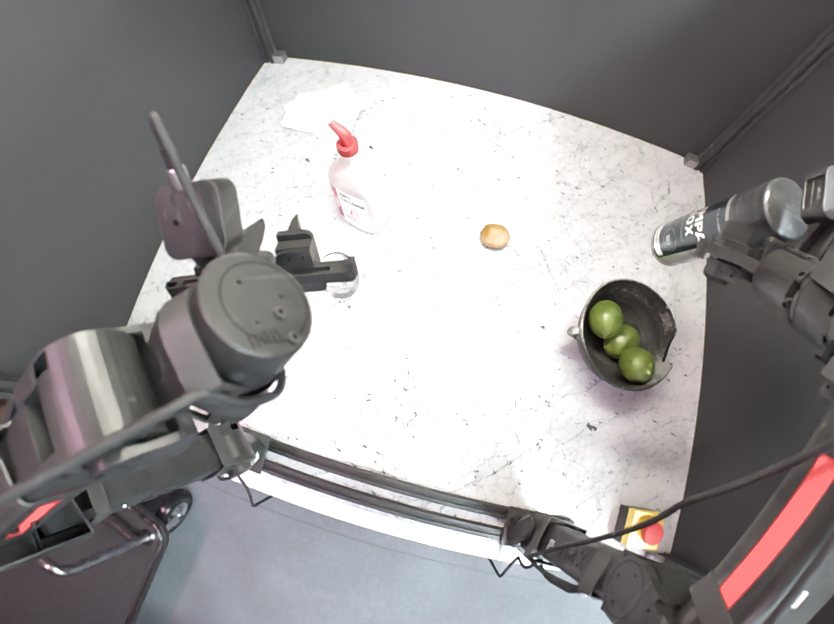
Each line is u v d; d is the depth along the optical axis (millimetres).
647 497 621
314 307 707
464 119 826
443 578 1295
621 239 755
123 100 517
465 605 1265
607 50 638
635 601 225
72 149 455
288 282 199
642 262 743
